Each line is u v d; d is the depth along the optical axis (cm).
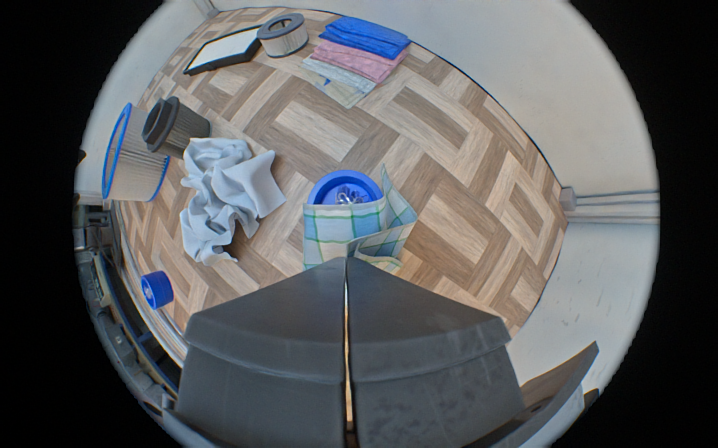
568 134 15.3
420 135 22.3
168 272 19.5
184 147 15.9
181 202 20.0
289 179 21.3
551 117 16.2
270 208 19.2
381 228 16.2
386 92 22.0
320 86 21.3
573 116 11.9
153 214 19.2
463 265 22.7
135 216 18.4
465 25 13.6
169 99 10.8
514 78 16.5
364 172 21.9
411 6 14.7
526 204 23.6
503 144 23.3
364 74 20.3
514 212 23.4
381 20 20.2
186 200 20.1
